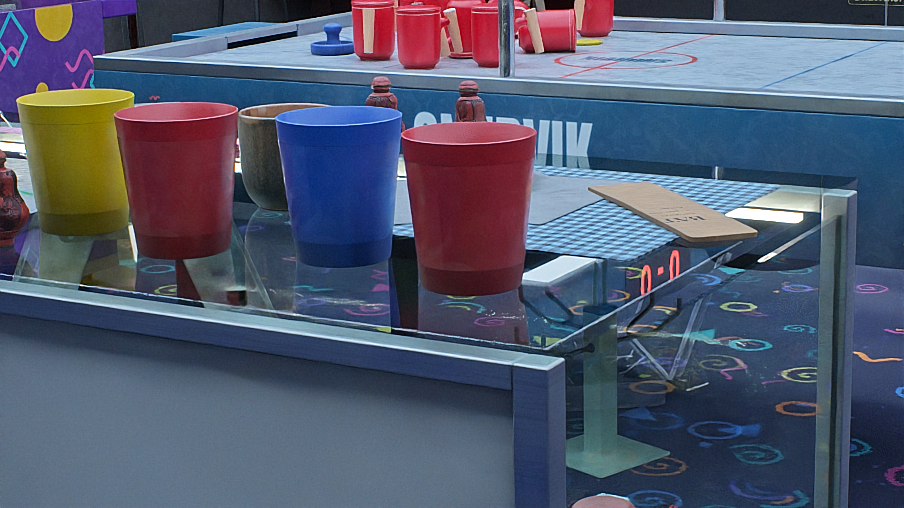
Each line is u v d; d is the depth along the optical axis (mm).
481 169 1170
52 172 1395
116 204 1418
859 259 2844
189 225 1315
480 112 1671
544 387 1079
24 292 1286
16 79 4671
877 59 3462
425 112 3196
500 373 1093
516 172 1184
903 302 4698
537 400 1084
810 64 3411
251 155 1469
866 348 4293
